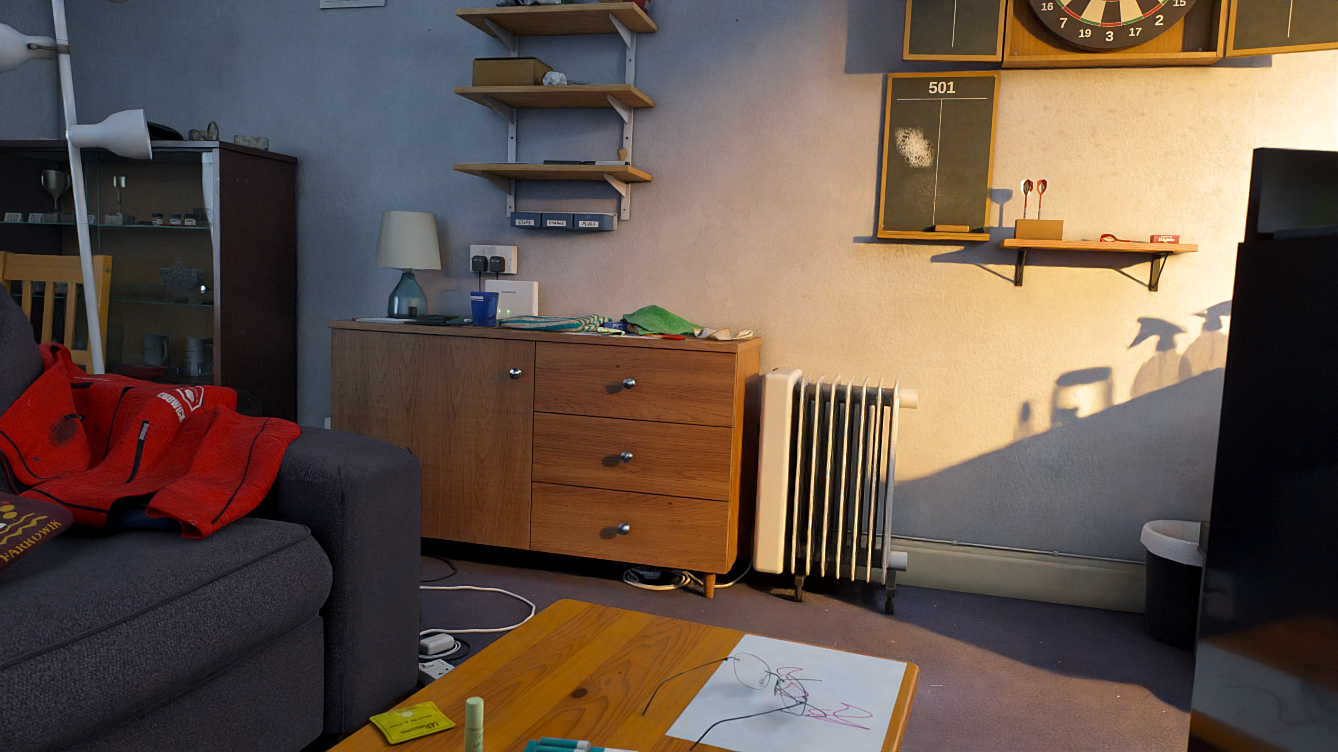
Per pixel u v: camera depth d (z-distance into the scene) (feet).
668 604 7.878
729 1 8.683
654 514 7.939
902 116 8.328
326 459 5.230
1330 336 2.090
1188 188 7.815
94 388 5.690
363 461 5.372
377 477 5.319
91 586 3.899
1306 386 2.157
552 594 8.006
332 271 10.026
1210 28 7.641
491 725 3.067
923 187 8.331
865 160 8.481
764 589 8.369
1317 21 7.117
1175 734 5.895
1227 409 2.434
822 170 8.589
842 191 8.557
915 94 8.284
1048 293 8.169
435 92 9.537
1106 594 8.213
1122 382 8.072
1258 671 2.283
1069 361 8.170
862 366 8.641
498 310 9.159
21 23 10.300
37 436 5.053
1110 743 5.740
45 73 10.619
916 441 8.569
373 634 5.366
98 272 8.756
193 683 4.081
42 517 4.196
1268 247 2.301
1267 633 2.256
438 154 9.586
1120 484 8.145
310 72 9.895
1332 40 7.077
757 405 8.931
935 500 8.569
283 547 4.717
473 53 9.393
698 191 8.908
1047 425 8.261
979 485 8.456
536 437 8.166
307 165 9.998
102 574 4.019
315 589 4.718
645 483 7.937
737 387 7.763
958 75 8.177
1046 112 8.053
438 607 7.584
